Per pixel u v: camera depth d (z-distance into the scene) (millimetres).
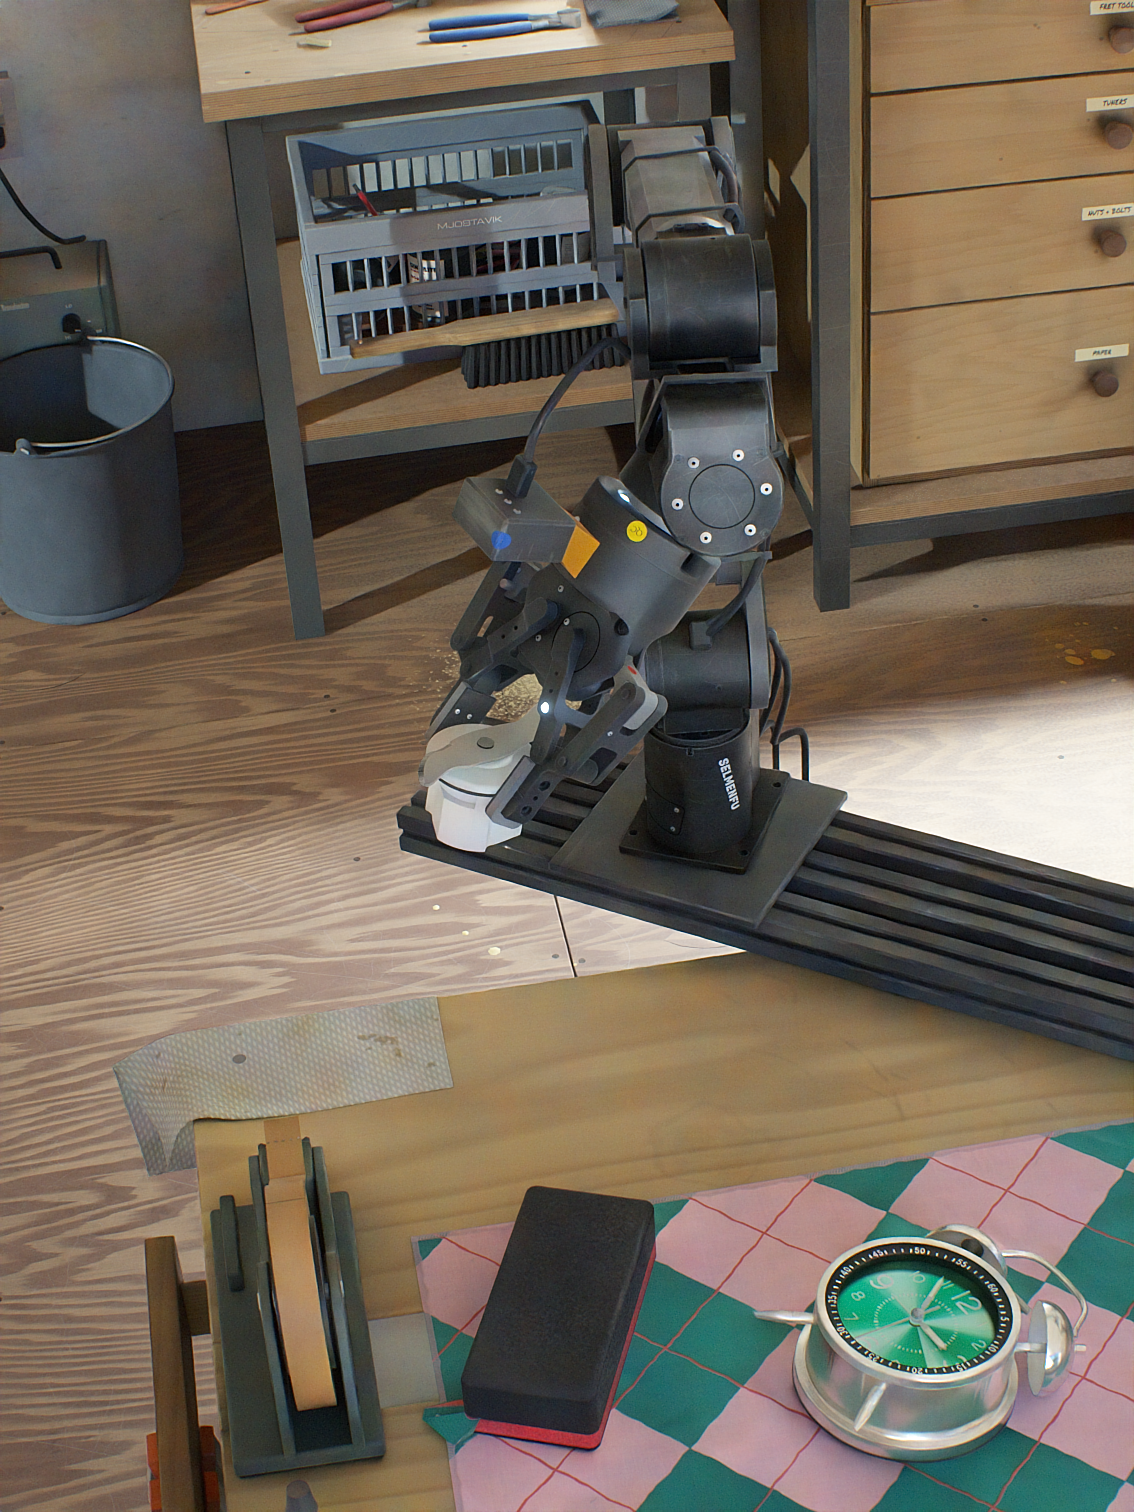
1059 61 2961
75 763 3148
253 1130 1485
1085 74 2981
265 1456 1277
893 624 3283
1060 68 2966
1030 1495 1245
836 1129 1458
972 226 3068
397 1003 1562
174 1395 1515
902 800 2994
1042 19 2927
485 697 1370
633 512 1287
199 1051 1538
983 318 3142
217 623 3376
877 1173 1427
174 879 2958
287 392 3129
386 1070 1518
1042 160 3031
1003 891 1575
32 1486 2272
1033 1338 1308
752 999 1549
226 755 3143
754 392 1225
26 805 3086
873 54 2923
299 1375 1239
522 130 3419
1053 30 2937
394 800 3052
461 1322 1360
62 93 3468
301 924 2881
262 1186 1378
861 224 3082
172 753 3153
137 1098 1549
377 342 3166
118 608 3394
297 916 2893
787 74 3350
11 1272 2484
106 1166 2595
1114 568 3356
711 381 1221
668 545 1281
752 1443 1282
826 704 3153
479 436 3209
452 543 3497
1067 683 3158
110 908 2922
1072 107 2997
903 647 3240
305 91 2889
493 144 3429
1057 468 3293
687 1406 1304
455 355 3277
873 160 2999
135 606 3405
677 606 1303
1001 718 3109
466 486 1261
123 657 3326
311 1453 1279
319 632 3331
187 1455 1478
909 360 3161
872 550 3422
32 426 3489
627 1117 1476
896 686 3174
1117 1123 1445
